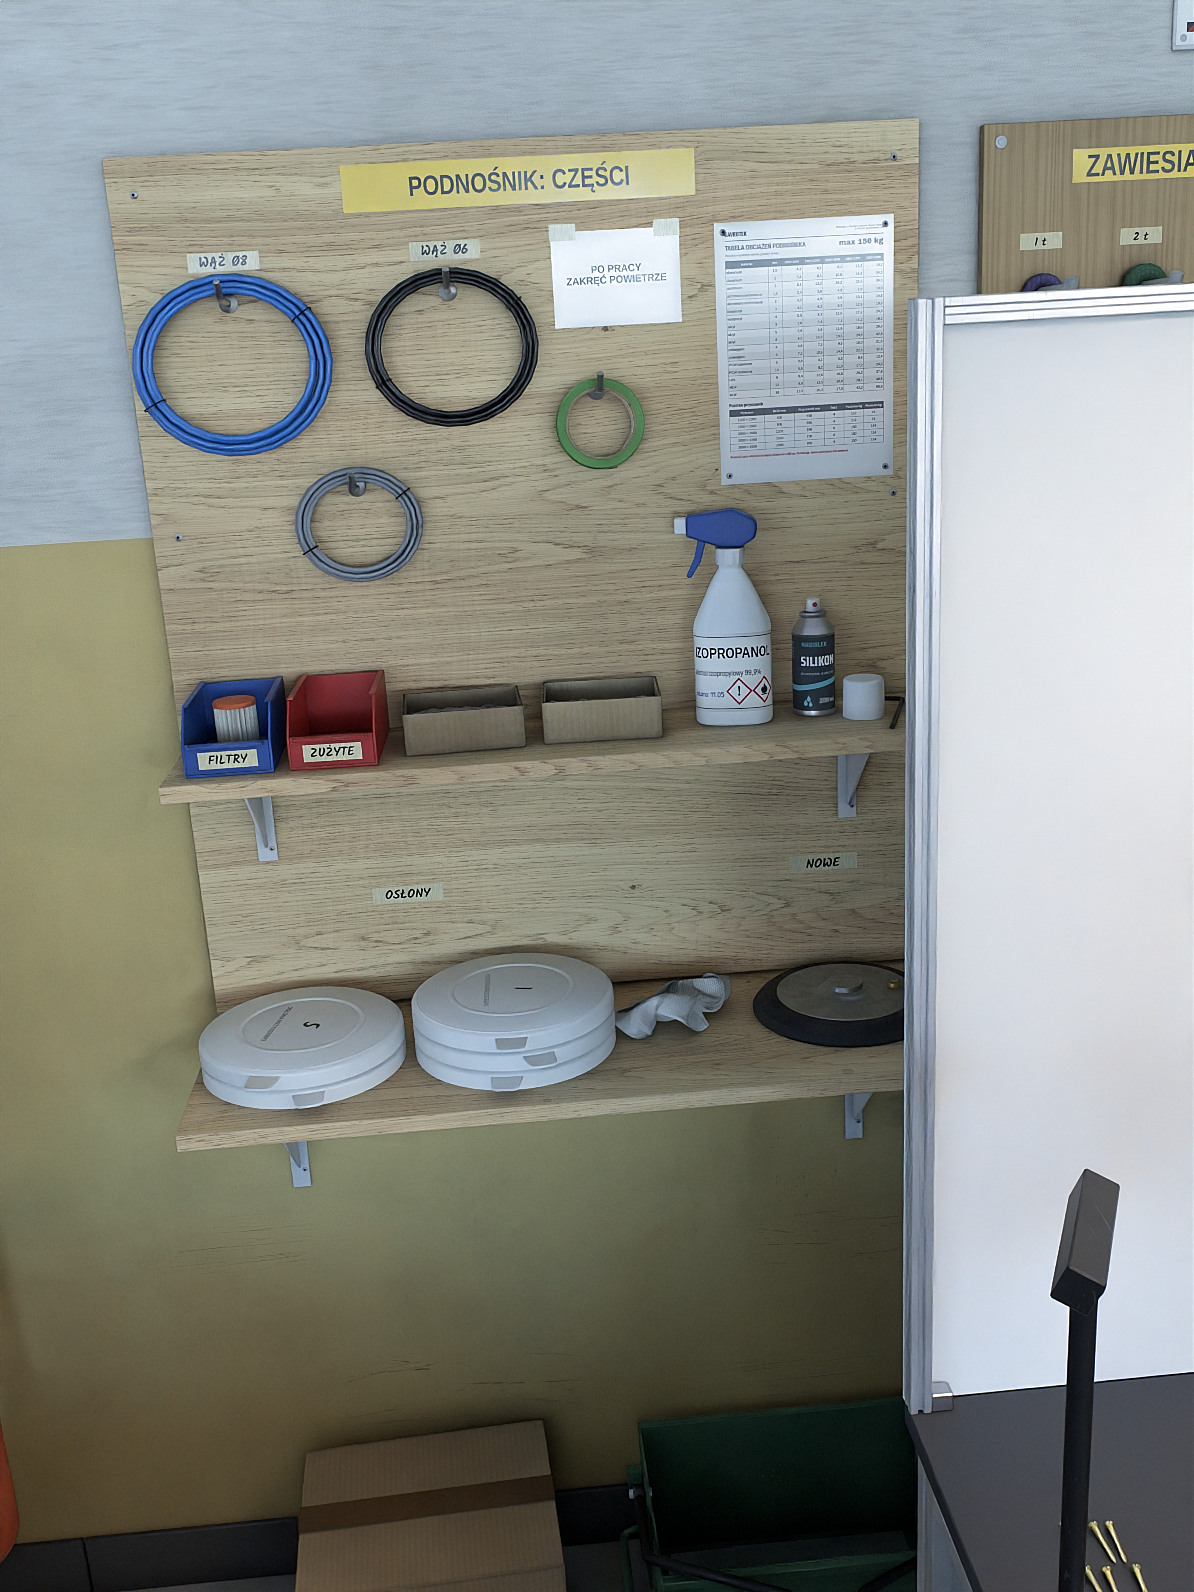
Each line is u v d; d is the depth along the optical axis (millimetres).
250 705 1836
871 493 1918
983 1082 1342
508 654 1941
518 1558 2010
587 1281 2226
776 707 1951
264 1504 2293
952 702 1242
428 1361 2244
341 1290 2200
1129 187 1836
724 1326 2266
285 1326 2210
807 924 2077
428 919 2033
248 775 1780
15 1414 2217
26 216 1770
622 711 1829
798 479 1906
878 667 1983
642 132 1780
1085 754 1263
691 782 2007
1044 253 1850
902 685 1992
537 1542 2034
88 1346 2194
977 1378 1430
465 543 1898
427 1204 2171
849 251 1834
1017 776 1264
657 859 2034
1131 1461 1342
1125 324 1167
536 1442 2215
